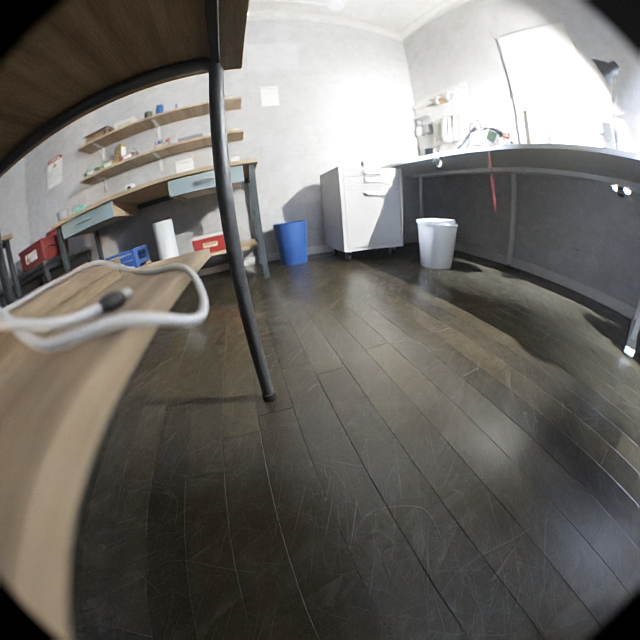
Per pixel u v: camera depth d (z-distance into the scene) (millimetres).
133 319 92
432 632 93
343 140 1747
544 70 440
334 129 1680
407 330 771
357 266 1574
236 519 282
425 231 1346
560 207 909
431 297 1005
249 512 295
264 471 370
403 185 2092
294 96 1446
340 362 652
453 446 370
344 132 1714
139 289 165
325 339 769
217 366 676
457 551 198
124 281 224
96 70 102
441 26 816
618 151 206
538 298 907
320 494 326
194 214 1649
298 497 322
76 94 120
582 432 280
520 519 202
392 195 1530
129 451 378
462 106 1239
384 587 175
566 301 847
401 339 726
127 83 173
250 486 341
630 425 207
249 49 1090
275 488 338
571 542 114
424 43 1110
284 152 1662
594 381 380
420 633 97
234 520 280
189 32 130
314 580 195
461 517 246
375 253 1936
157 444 408
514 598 90
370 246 1646
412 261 1620
